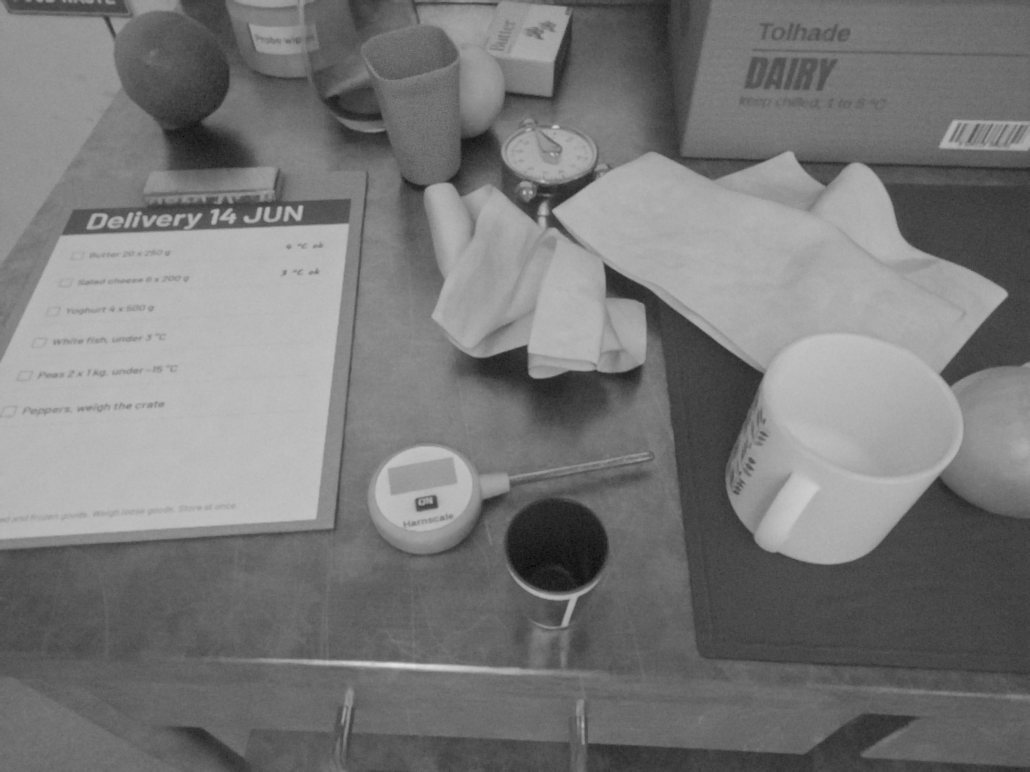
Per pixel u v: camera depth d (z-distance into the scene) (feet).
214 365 1.541
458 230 1.593
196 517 1.325
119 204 1.869
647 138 2.053
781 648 1.186
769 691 1.175
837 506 1.112
